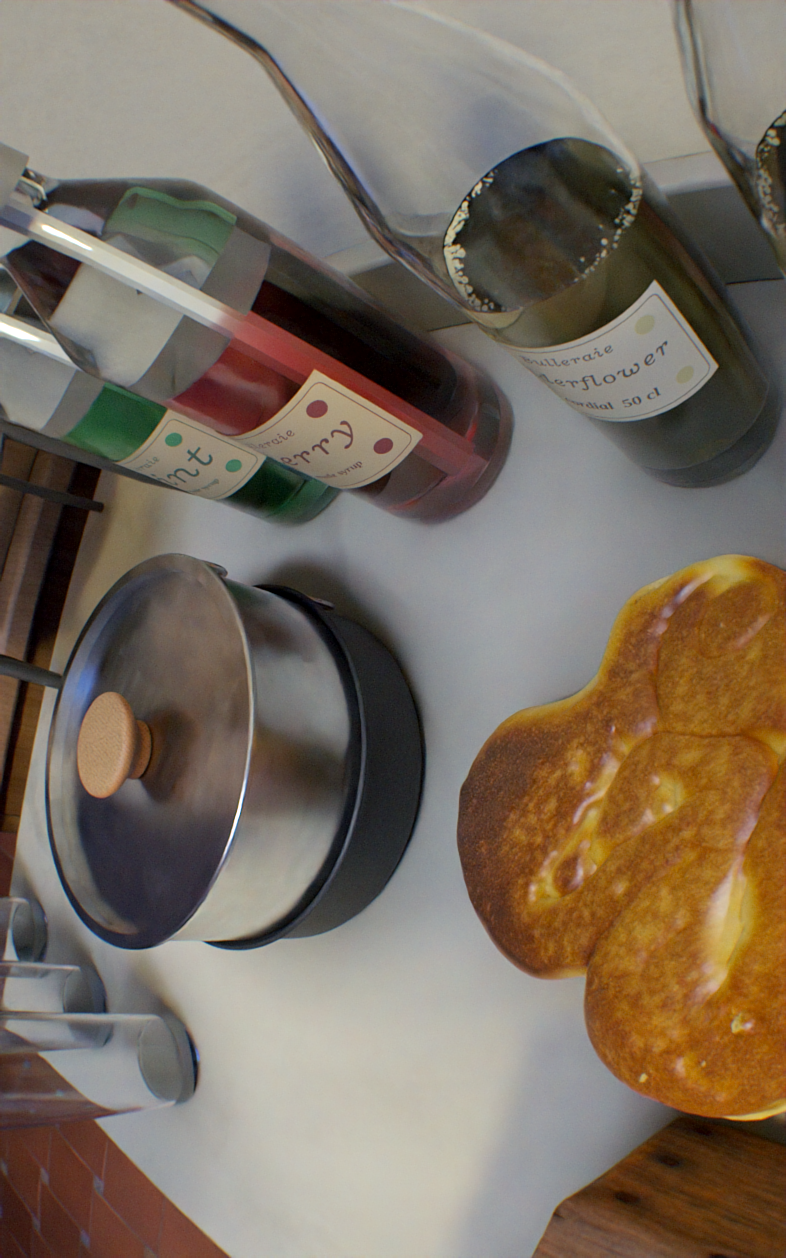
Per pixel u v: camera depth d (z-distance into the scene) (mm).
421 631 330
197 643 285
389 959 303
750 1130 190
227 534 445
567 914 208
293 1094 321
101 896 299
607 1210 145
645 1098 217
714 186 205
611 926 196
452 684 313
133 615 324
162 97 249
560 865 215
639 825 198
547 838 221
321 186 304
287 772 257
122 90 244
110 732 280
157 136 277
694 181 208
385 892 312
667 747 198
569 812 218
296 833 263
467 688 307
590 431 292
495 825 238
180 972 394
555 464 300
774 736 174
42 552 643
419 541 341
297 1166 309
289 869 267
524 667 291
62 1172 2034
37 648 671
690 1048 166
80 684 347
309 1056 320
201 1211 345
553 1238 146
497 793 241
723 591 200
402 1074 285
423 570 336
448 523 332
